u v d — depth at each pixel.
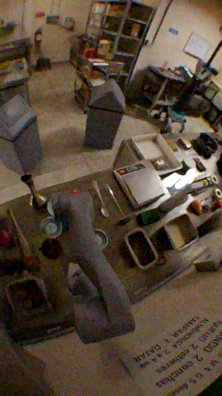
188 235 0.733
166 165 1.119
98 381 0.162
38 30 1.659
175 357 0.169
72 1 1.162
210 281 0.392
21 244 0.602
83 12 1.588
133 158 1.147
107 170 0.831
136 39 1.435
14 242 0.597
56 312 0.529
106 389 0.135
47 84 2.396
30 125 1.172
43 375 0.190
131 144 1.164
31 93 2.205
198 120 3.001
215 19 0.810
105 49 1.443
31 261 0.563
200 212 1.034
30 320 0.440
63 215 0.302
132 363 0.197
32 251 0.578
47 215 0.676
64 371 0.208
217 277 0.387
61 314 0.531
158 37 1.405
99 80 1.731
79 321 0.148
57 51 2.527
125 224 0.741
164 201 0.777
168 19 1.031
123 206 0.773
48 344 0.373
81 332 0.141
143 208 0.793
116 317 0.156
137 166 0.845
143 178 0.793
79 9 1.465
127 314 0.160
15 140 1.076
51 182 1.658
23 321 0.430
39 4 0.947
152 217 0.749
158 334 0.273
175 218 0.698
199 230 1.361
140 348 0.242
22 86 1.486
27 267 0.552
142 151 1.156
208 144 1.341
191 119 2.912
